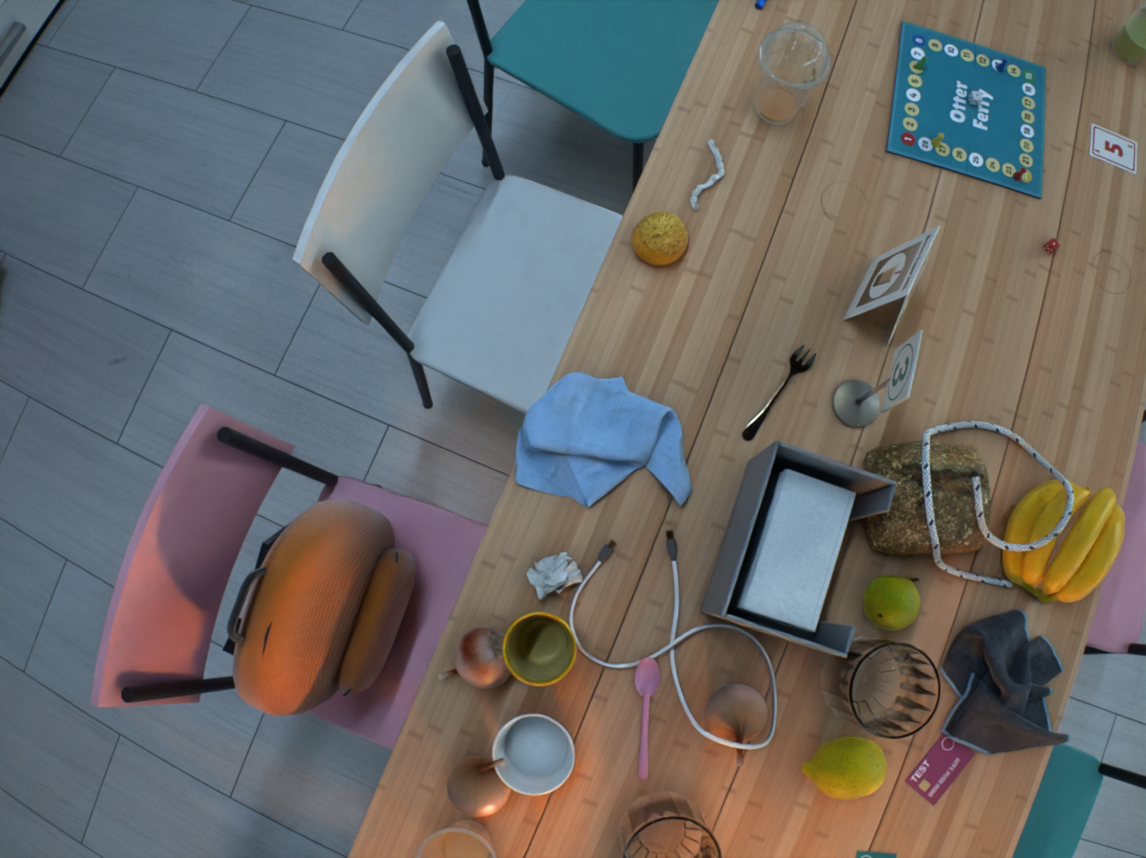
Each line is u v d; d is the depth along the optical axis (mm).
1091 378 1033
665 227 1038
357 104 1949
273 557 887
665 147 1103
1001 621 949
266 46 1993
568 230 1382
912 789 921
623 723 942
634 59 1457
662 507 998
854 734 937
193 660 1042
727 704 888
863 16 1156
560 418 996
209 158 1921
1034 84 1130
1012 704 904
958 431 1017
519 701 948
